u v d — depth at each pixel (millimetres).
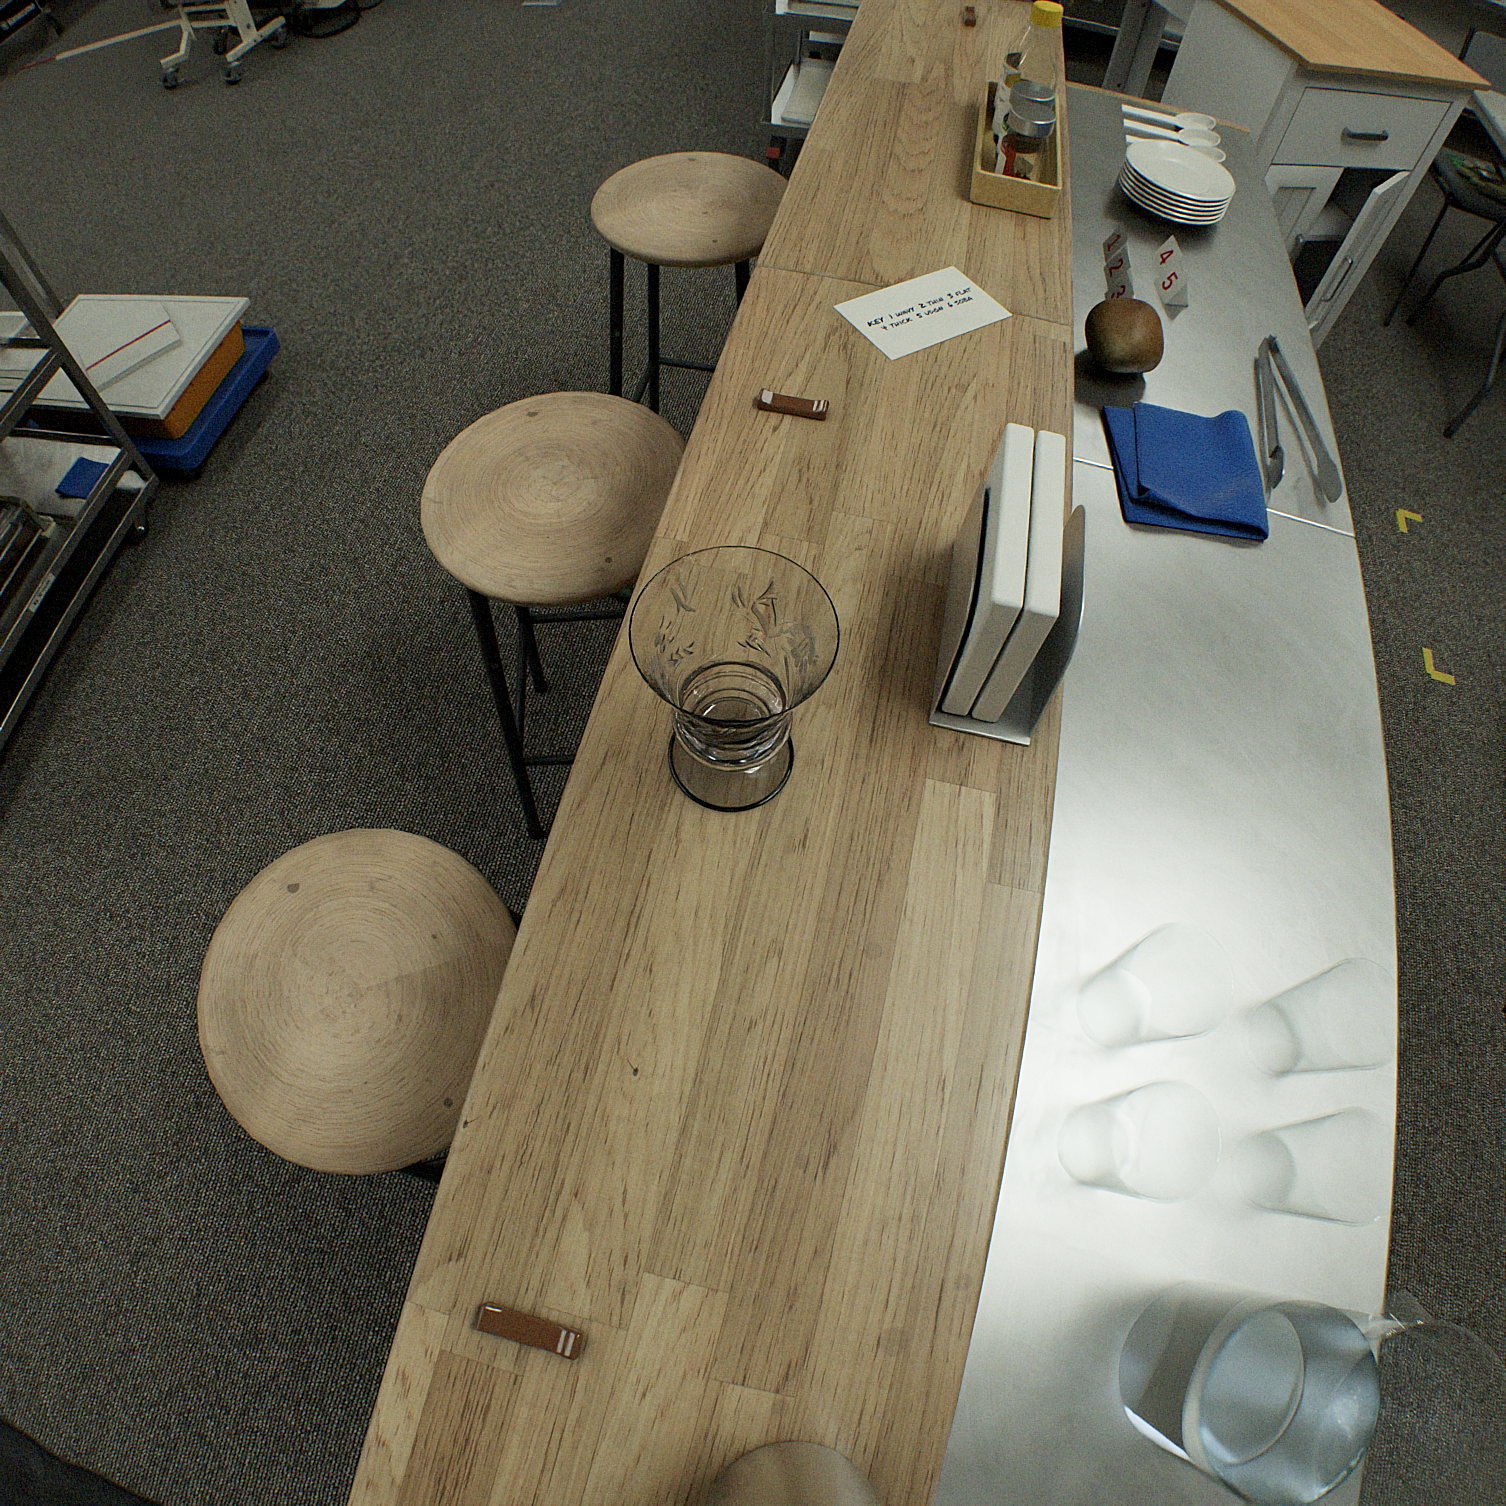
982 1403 475
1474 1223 1239
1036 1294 504
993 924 461
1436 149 1532
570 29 3070
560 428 1031
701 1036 439
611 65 2894
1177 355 872
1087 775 660
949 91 853
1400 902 1509
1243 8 1395
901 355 646
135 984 1466
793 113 2357
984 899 467
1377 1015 572
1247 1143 539
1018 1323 496
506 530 965
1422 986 1435
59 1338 1186
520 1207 402
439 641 1773
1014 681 464
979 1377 482
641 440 1019
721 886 472
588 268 2297
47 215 2646
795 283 687
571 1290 385
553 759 1357
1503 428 2104
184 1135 1353
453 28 3129
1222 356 875
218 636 1789
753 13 3122
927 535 571
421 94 2842
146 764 1660
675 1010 444
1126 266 895
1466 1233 1232
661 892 471
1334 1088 551
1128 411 819
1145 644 711
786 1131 418
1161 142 994
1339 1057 560
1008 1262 514
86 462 1707
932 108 833
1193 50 1555
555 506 979
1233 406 840
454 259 2337
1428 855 1549
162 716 1707
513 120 2709
